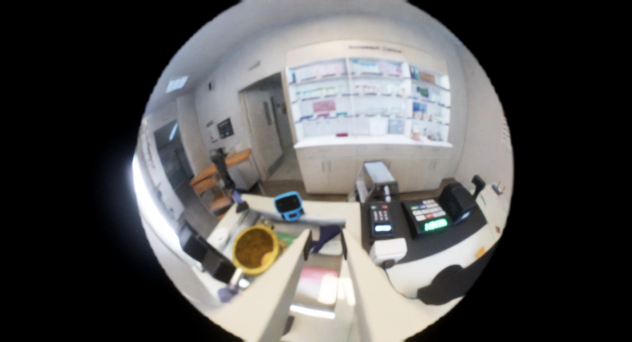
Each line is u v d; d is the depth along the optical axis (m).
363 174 1.280
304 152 1.572
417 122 1.386
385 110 1.434
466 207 0.211
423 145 1.182
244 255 0.255
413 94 1.056
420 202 0.431
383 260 0.241
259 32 0.801
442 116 1.058
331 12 0.579
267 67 1.302
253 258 0.283
